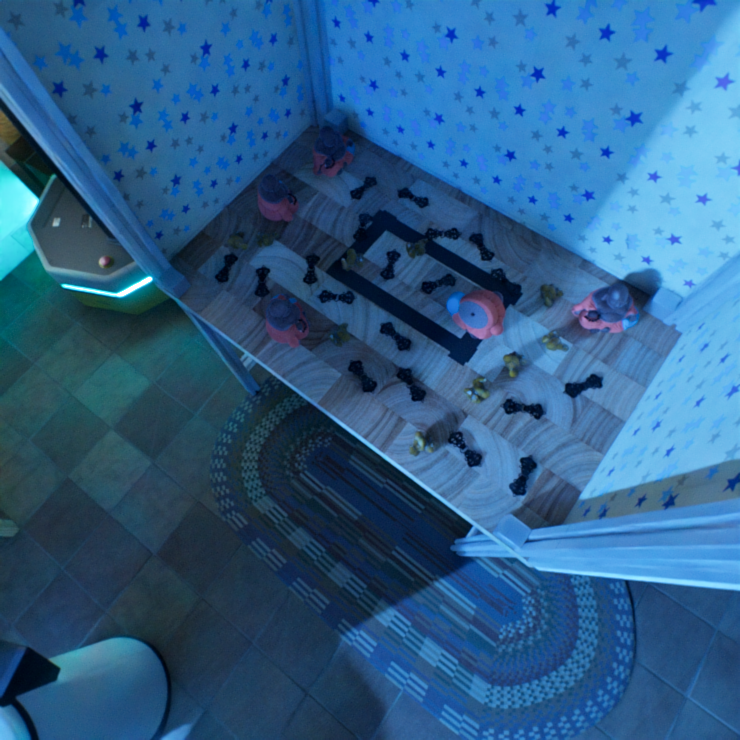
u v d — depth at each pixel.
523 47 0.688
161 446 1.590
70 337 1.750
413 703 1.306
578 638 1.336
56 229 1.600
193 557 1.464
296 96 0.990
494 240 0.951
